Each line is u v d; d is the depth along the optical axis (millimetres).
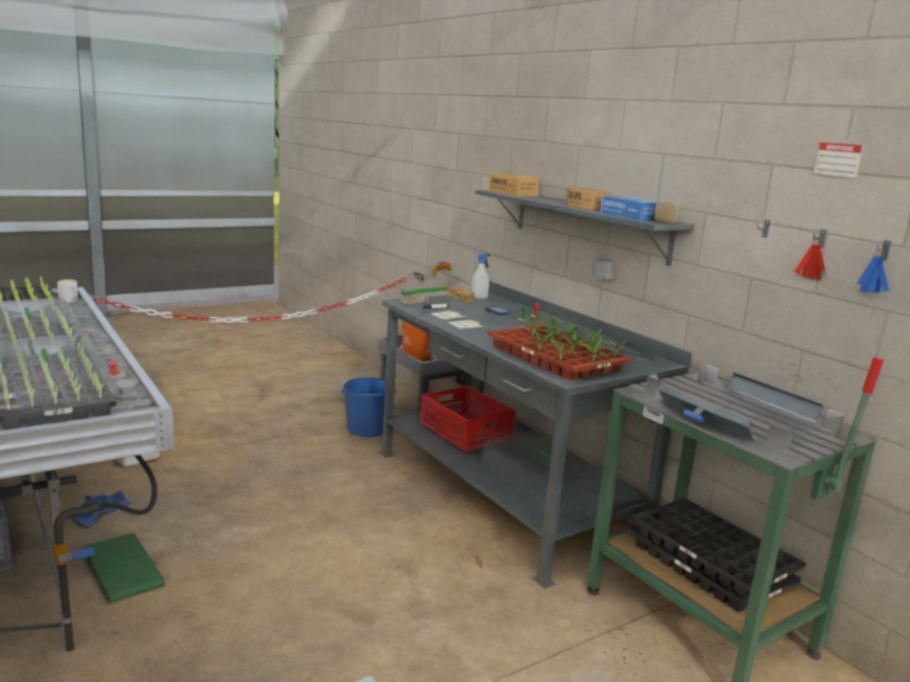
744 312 2866
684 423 2477
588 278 3553
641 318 3303
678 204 3072
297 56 6078
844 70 2456
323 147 5843
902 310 2382
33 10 5217
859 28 2402
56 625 2476
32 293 3155
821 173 2553
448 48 4311
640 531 2833
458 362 3345
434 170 4564
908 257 2351
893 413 2439
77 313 3274
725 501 3029
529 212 3863
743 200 2820
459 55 4229
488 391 4330
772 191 2717
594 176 3452
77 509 2344
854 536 2591
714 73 2867
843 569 2637
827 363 2610
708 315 3006
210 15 5856
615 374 2916
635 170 3244
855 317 2511
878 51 2361
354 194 5485
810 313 2643
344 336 5877
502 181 3717
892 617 2508
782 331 2741
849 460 2579
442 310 3698
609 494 2823
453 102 4324
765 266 2772
